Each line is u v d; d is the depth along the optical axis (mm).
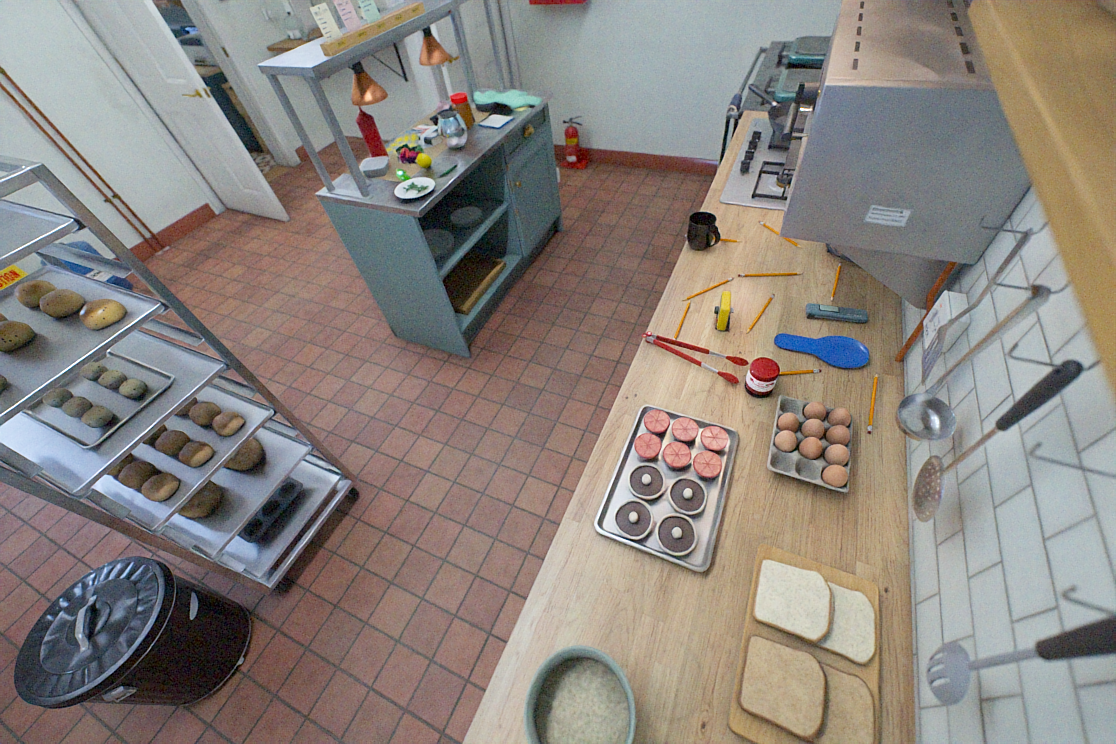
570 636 789
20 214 1040
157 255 3559
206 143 3381
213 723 1518
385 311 2504
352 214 1989
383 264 2176
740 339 1200
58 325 1145
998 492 626
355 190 1974
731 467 947
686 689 725
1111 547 440
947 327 762
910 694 695
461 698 1498
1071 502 501
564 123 3622
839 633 727
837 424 963
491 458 2081
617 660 760
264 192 3521
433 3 2016
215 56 3774
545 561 876
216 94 4268
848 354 1124
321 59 1576
